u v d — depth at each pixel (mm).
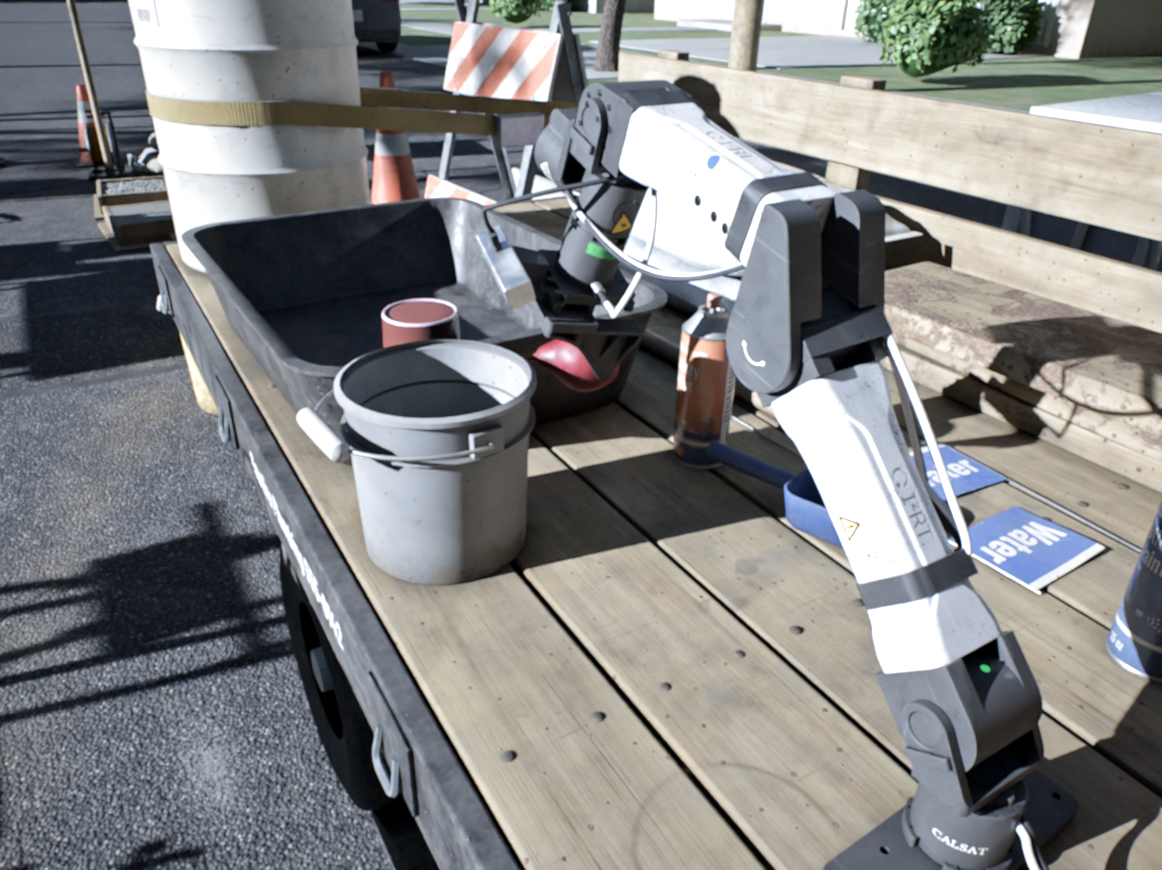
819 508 892
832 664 753
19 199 4625
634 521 946
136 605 1737
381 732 741
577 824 607
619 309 763
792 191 573
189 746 1428
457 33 2743
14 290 3363
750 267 569
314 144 1551
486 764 651
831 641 779
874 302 587
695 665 747
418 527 803
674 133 638
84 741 1434
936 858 573
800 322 555
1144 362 1066
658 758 659
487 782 637
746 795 630
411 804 703
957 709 522
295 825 1301
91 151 4998
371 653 756
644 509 964
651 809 619
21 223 4210
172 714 1488
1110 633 772
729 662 751
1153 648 730
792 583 852
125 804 1328
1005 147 1363
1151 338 1138
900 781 644
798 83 1701
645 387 1245
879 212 572
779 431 1133
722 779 642
